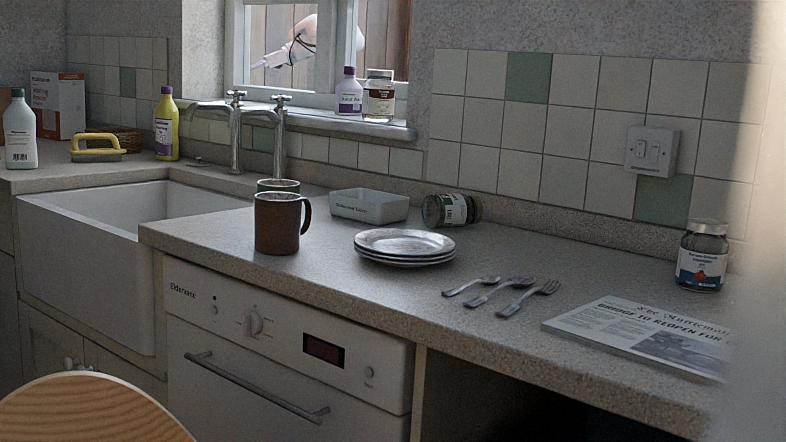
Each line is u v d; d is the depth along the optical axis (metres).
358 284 1.084
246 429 1.265
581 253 1.347
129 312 1.457
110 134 2.076
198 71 2.278
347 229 1.429
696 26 1.256
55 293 1.667
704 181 1.277
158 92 2.318
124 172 1.962
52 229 1.627
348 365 1.068
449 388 1.058
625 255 1.351
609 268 1.254
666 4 1.283
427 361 0.998
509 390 1.214
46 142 2.427
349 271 1.148
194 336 1.329
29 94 2.603
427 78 1.642
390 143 1.738
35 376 1.868
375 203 1.455
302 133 1.920
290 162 1.949
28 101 2.605
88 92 2.609
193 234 1.321
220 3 2.294
